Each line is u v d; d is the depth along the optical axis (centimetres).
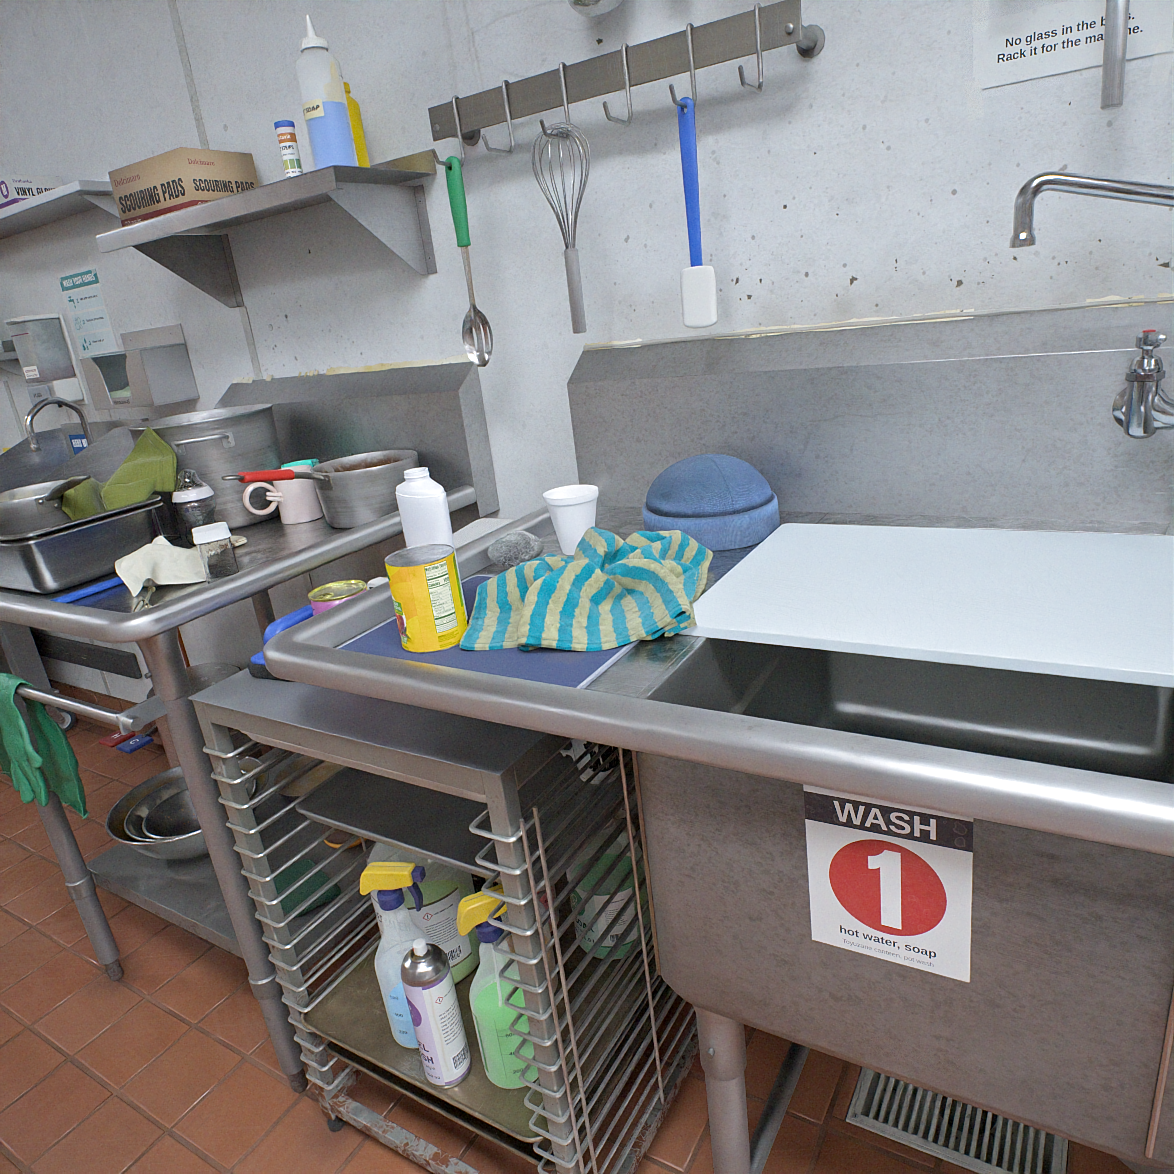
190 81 170.3
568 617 89.5
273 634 109.7
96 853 218.5
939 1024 64.0
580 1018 110.1
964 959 60.8
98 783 255.0
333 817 119.3
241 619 228.4
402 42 142.1
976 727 116.5
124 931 187.2
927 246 111.5
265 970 132.2
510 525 125.9
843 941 66.0
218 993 165.8
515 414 156.6
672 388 130.6
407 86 144.6
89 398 230.9
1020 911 57.2
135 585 126.2
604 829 125.4
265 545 147.8
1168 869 51.0
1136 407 93.8
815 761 57.1
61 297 221.5
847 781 56.3
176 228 151.0
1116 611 76.6
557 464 155.5
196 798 121.0
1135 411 94.0
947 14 101.5
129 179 161.1
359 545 135.0
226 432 158.6
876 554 99.9
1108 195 83.0
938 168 107.8
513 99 125.5
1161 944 52.8
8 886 208.8
